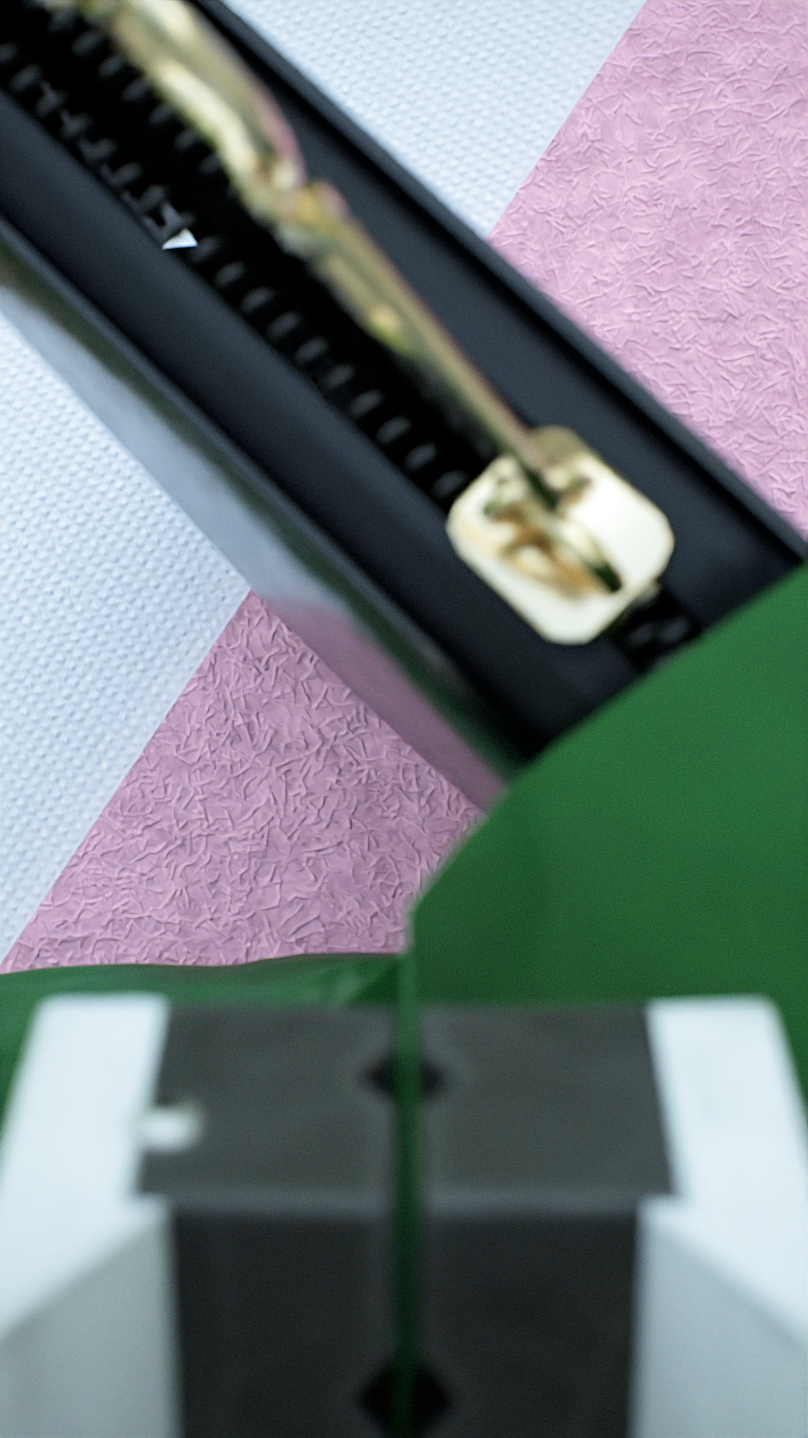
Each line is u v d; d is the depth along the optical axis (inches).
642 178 10.10
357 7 10.57
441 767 7.72
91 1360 3.41
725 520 5.18
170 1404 3.63
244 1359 3.63
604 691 5.08
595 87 10.20
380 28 10.53
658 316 9.99
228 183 6.04
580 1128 3.70
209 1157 3.63
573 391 5.24
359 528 5.26
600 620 5.00
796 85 10.08
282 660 9.96
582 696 5.07
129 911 9.87
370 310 4.60
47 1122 3.70
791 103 10.07
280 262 6.36
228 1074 3.84
